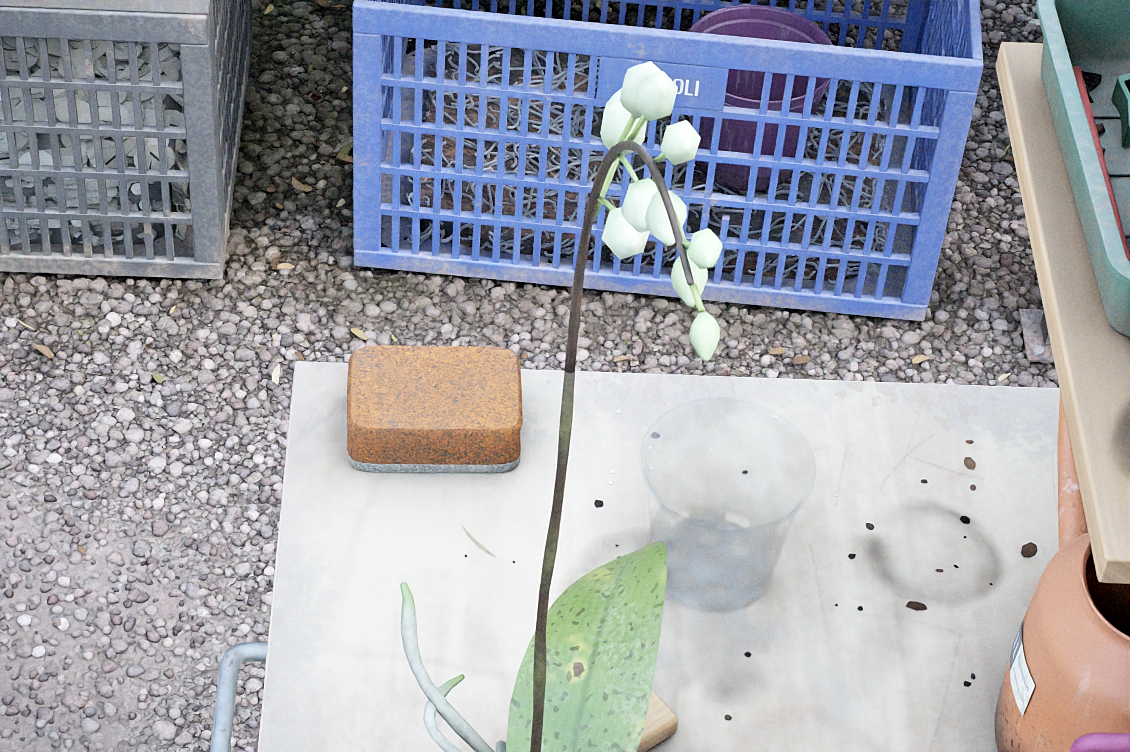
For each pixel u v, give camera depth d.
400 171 2.489
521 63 2.786
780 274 2.550
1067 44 1.157
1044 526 1.343
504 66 2.382
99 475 2.386
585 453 1.361
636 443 1.368
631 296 2.592
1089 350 1.041
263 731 1.221
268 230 2.630
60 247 2.581
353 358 1.352
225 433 2.433
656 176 0.594
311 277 2.582
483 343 2.538
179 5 2.308
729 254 2.598
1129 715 1.132
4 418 2.429
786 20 2.635
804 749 1.233
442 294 2.584
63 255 2.541
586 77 2.776
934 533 1.335
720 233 2.516
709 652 1.271
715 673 1.262
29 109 2.397
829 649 1.277
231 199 2.632
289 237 2.620
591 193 0.705
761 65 2.353
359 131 2.454
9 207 2.497
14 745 2.167
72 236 2.571
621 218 0.676
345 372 1.392
